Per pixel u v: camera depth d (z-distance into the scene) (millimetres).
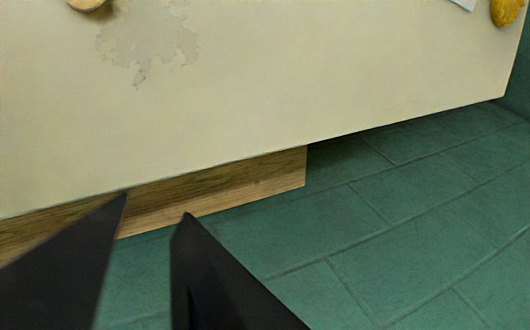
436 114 1297
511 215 759
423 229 745
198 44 232
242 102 273
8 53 180
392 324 543
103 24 198
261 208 836
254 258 698
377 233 745
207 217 812
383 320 552
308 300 603
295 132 312
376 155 1034
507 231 711
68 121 221
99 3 178
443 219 769
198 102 257
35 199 239
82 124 227
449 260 657
